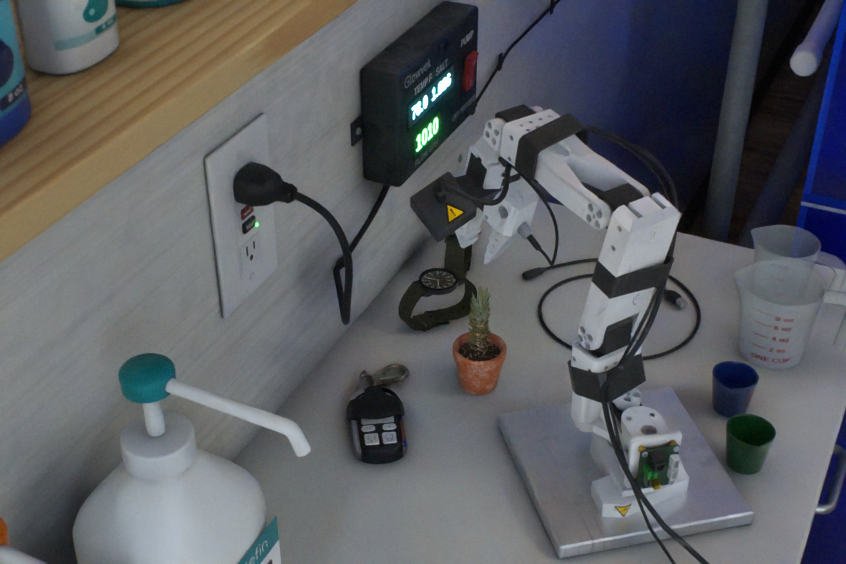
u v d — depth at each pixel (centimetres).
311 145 108.4
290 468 108.9
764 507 104.5
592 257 136.5
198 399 75.0
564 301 129.6
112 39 60.7
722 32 284.7
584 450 108.4
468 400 116.4
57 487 86.4
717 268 134.5
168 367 76.3
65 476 86.9
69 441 86.3
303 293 114.4
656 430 99.6
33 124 55.0
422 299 130.2
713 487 104.5
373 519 103.7
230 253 99.2
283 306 111.3
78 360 84.8
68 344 83.3
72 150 52.9
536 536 101.9
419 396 116.9
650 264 96.4
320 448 111.0
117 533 79.4
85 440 88.0
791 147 215.2
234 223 98.6
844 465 124.6
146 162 86.3
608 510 101.3
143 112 55.9
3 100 52.4
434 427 113.2
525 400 116.3
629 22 205.2
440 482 107.3
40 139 53.8
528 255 137.0
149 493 79.0
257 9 65.9
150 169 87.0
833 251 142.2
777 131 353.8
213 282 98.8
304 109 105.6
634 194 95.1
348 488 106.8
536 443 109.2
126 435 79.3
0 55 51.6
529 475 105.8
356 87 113.7
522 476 107.2
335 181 114.6
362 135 116.8
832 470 158.5
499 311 128.2
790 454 109.9
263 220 102.8
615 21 196.9
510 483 107.1
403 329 125.8
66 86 58.2
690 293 130.0
